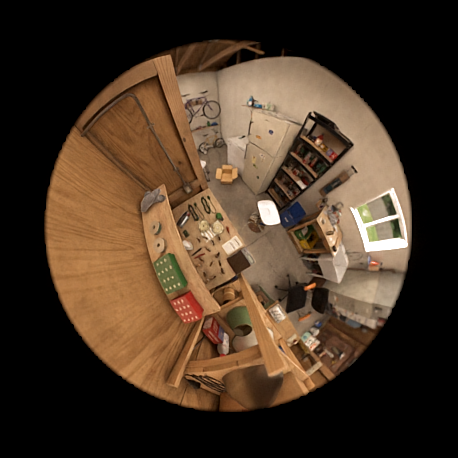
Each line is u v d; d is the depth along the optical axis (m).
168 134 0.336
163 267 0.297
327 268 0.844
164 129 0.289
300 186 1.077
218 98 1.048
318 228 0.925
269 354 0.068
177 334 0.179
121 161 0.247
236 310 0.376
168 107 0.177
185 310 0.236
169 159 0.466
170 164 0.553
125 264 0.192
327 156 0.508
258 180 1.551
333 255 0.731
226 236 0.883
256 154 1.156
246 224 1.805
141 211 0.389
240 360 0.079
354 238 0.576
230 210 1.892
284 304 1.298
